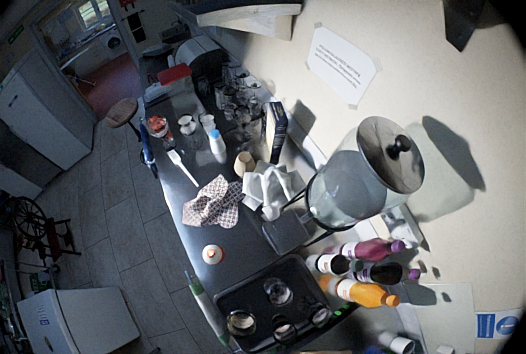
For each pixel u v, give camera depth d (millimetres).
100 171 1746
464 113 145
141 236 1459
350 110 424
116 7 970
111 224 1491
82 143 1634
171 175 721
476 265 152
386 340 411
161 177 717
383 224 474
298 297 528
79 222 1474
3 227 898
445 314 225
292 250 601
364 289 384
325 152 626
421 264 342
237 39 761
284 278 557
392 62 239
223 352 1052
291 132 774
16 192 1103
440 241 269
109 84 2551
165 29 1599
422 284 338
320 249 599
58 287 1094
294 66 531
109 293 1030
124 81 2525
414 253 366
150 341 1040
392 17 172
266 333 474
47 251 1260
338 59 360
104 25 2288
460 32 70
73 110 1512
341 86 405
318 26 342
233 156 755
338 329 467
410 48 184
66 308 523
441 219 261
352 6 225
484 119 107
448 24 73
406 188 201
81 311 632
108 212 1542
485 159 127
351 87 377
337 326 473
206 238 619
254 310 512
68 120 1381
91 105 2204
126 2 980
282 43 509
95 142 1939
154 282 1293
